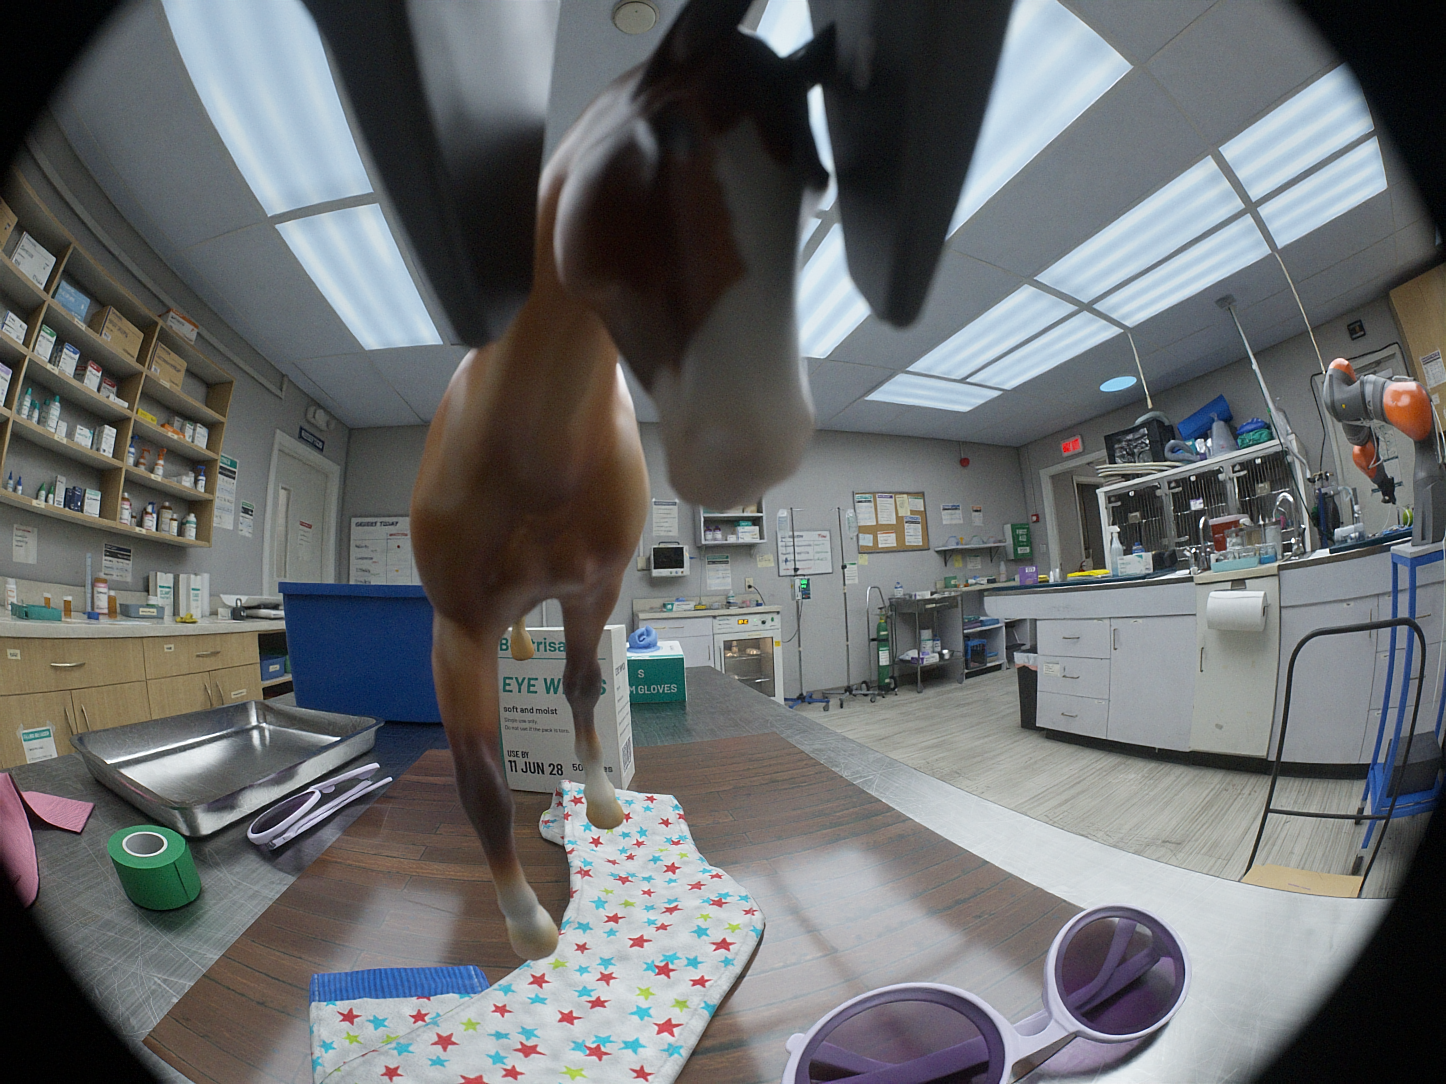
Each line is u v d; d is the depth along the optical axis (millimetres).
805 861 223
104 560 894
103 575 837
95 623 599
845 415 4301
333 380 2735
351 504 3529
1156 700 1560
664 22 875
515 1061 70
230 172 857
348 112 895
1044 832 195
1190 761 1310
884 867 204
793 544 4123
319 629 462
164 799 117
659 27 892
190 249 1077
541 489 74
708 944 148
